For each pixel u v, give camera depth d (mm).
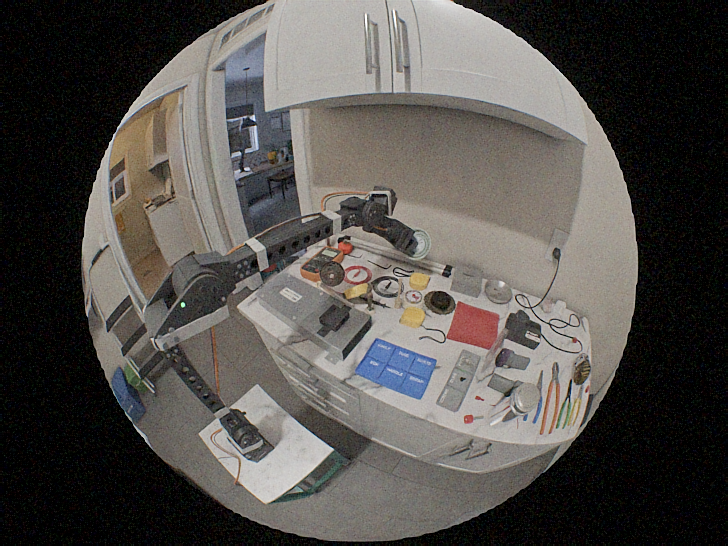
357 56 323
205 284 225
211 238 1645
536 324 522
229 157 1409
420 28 219
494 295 662
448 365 498
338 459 599
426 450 657
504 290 683
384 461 889
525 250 612
